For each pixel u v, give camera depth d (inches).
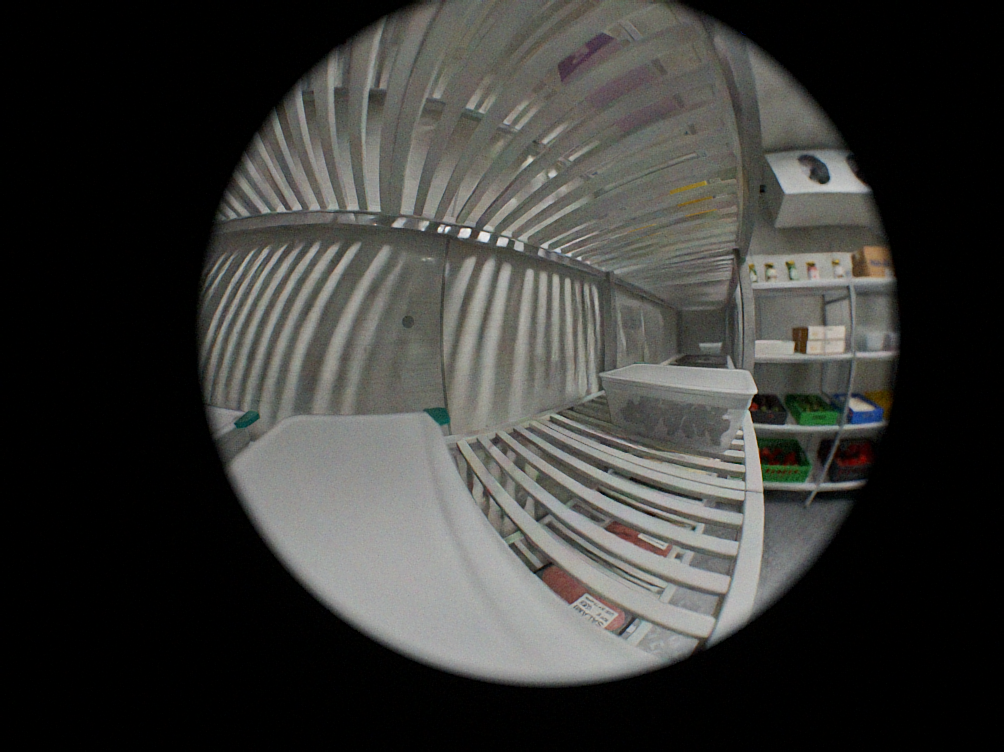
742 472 4.73
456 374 12.67
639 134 4.37
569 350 20.19
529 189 17.00
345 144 4.69
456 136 11.19
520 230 12.94
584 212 10.60
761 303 33.09
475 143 5.01
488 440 11.35
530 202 9.61
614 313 22.75
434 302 11.74
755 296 33.80
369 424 4.17
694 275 21.20
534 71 2.20
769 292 28.14
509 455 15.08
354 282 7.95
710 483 5.11
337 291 7.16
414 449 3.67
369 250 8.44
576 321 20.99
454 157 11.53
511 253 15.78
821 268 14.53
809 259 17.72
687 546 2.65
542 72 2.25
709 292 28.64
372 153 6.73
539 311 17.70
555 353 18.89
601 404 18.96
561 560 3.25
